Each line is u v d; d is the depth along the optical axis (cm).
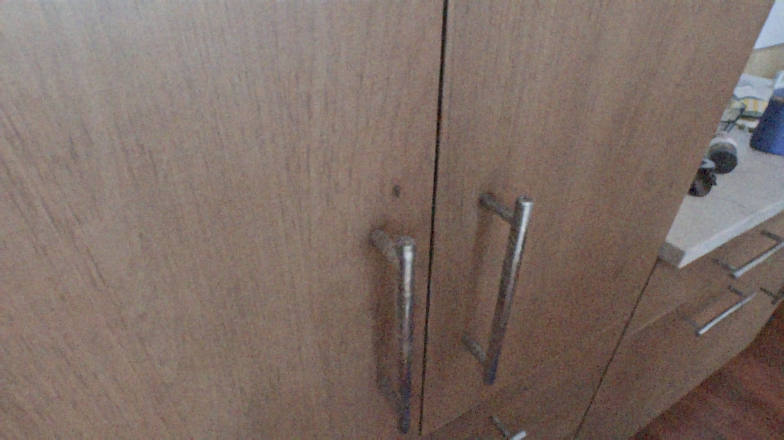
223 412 29.1
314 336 29.9
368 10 20.2
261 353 28.1
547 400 63.4
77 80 16.0
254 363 28.2
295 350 29.6
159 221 20.2
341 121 22.5
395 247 26.2
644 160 41.4
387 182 26.2
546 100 29.8
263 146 21.0
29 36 14.7
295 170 22.5
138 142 18.1
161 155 18.8
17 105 15.4
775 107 74.9
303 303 27.7
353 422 38.4
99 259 19.7
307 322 28.8
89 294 20.3
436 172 28.2
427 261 32.1
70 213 18.1
